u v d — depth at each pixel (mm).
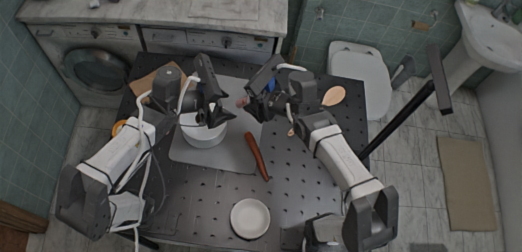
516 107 1852
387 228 536
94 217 504
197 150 1003
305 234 827
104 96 1873
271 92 765
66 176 500
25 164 1452
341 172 573
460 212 1914
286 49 2263
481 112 2281
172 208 927
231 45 1379
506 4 1449
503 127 1981
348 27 1774
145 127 637
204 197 948
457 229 1860
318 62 2104
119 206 642
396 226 542
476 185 2005
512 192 1826
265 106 765
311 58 2074
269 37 1311
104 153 559
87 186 539
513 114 1881
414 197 1942
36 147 1542
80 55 1438
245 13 1260
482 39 1652
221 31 1302
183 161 984
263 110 778
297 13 1933
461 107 2279
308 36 1887
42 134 1589
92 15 1214
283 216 944
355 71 1727
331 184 996
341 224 618
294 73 699
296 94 692
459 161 2072
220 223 921
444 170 2027
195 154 997
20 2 1215
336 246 908
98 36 1335
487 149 2145
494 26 1590
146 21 1228
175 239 891
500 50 1639
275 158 1017
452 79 1956
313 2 1637
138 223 755
